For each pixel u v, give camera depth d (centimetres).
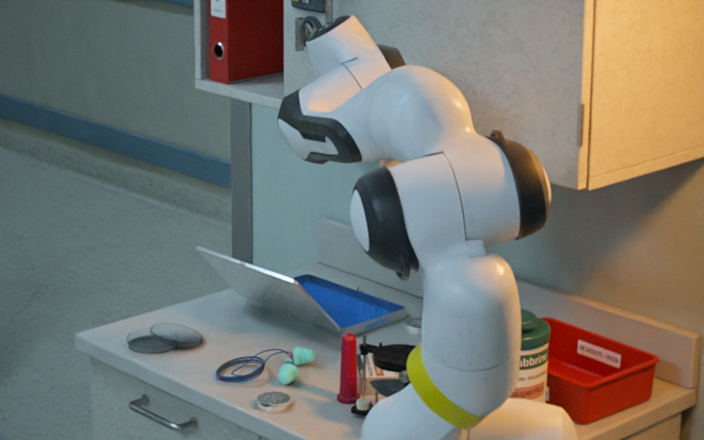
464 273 184.1
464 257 185.4
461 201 184.6
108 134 700.2
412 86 191.6
